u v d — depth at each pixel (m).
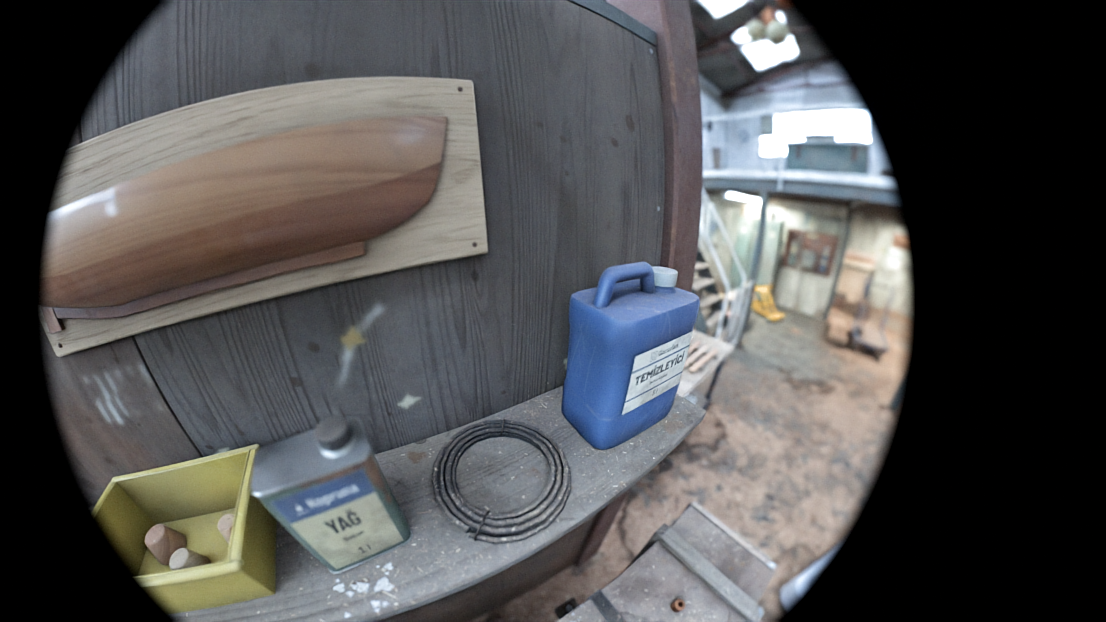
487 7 0.265
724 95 5.325
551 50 0.321
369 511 0.216
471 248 0.349
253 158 0.171
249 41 0.177
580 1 0.306
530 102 0.336
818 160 1.675
